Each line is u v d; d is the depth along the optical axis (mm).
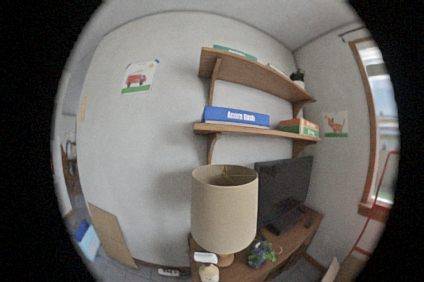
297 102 761
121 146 420
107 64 275
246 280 253
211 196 257
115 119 389
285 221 593
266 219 574
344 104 398
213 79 490
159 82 481
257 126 380
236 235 251
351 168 349
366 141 207
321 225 524
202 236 261
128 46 336
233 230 249
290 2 241
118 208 395
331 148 572
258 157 716
